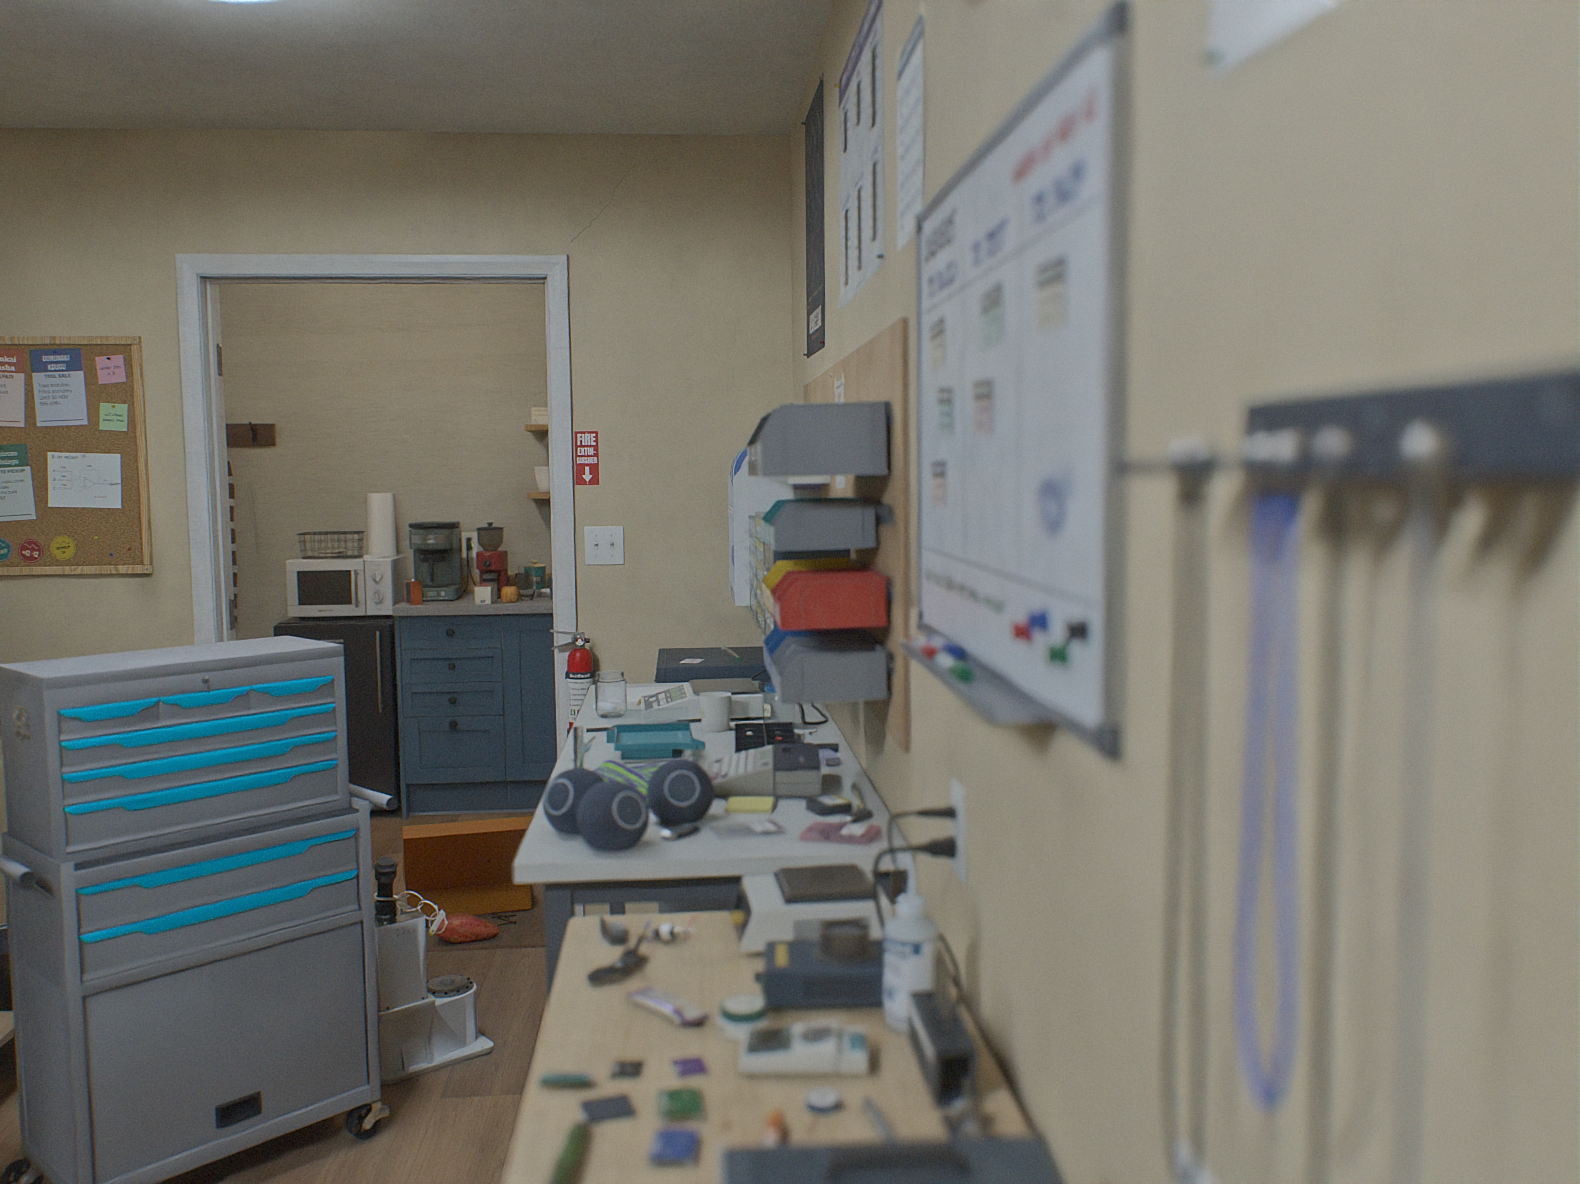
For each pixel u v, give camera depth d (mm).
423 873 4359
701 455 4040
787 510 2186
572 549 4016
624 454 4021
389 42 3083
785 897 1751
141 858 2599
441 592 5797
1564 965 514
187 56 3170
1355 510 668
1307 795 725
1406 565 622
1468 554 572
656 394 4013
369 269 3902
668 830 2074
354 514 6163
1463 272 572
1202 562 733
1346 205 671
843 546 2199
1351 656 675
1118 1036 1056
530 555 6247
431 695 5702
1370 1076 663
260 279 3934
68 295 3848
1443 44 584
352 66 3262
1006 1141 1032
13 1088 3248
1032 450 1245
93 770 2585
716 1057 1439
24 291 3837
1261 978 788
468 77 3363
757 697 3033
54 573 3894
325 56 3181
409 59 3211
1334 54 681
